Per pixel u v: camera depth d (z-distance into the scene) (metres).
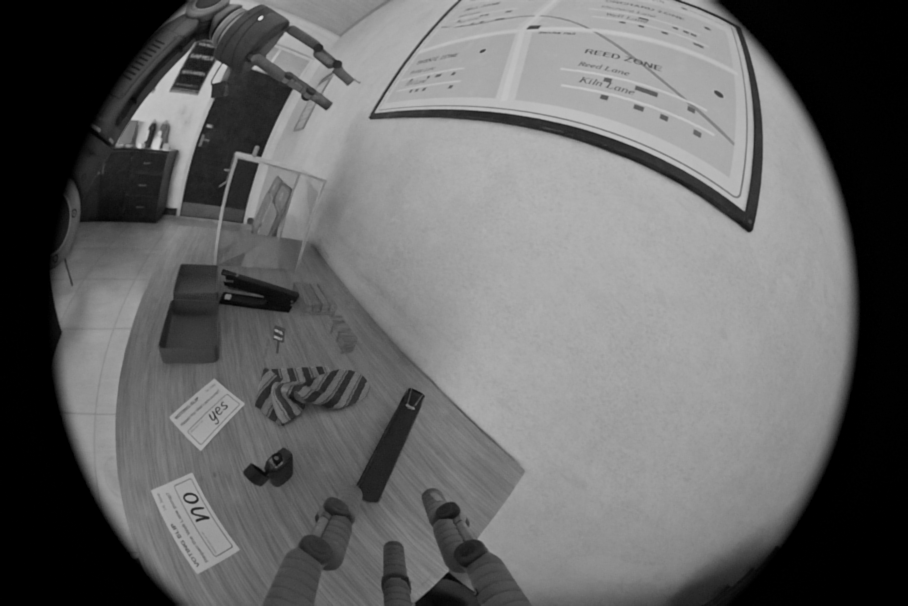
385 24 0.811
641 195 0.276
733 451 0.156
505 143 0.409
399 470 0.280
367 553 0.156
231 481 0.139
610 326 0.317
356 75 0.876
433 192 0.517
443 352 0.501
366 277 0.663
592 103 0.290
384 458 0.240
